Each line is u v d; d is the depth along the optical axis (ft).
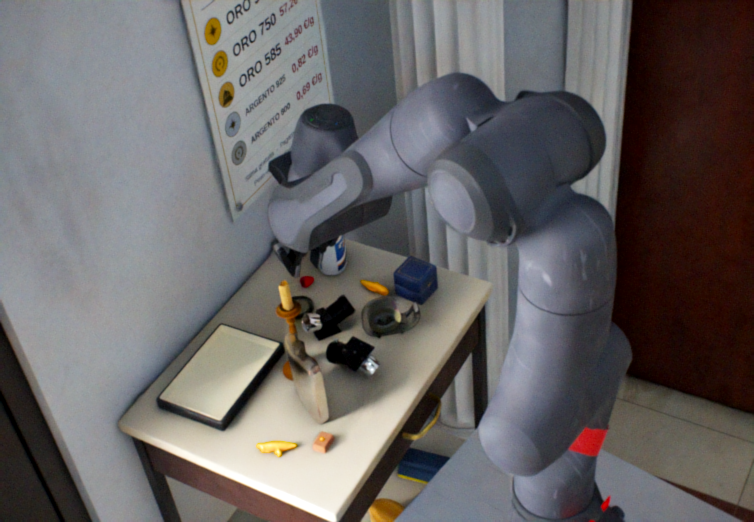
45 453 5.264
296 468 5.171
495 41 5.936
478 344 6.322
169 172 5.425
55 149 4.659
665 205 7.633
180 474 5.614
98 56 4.740
